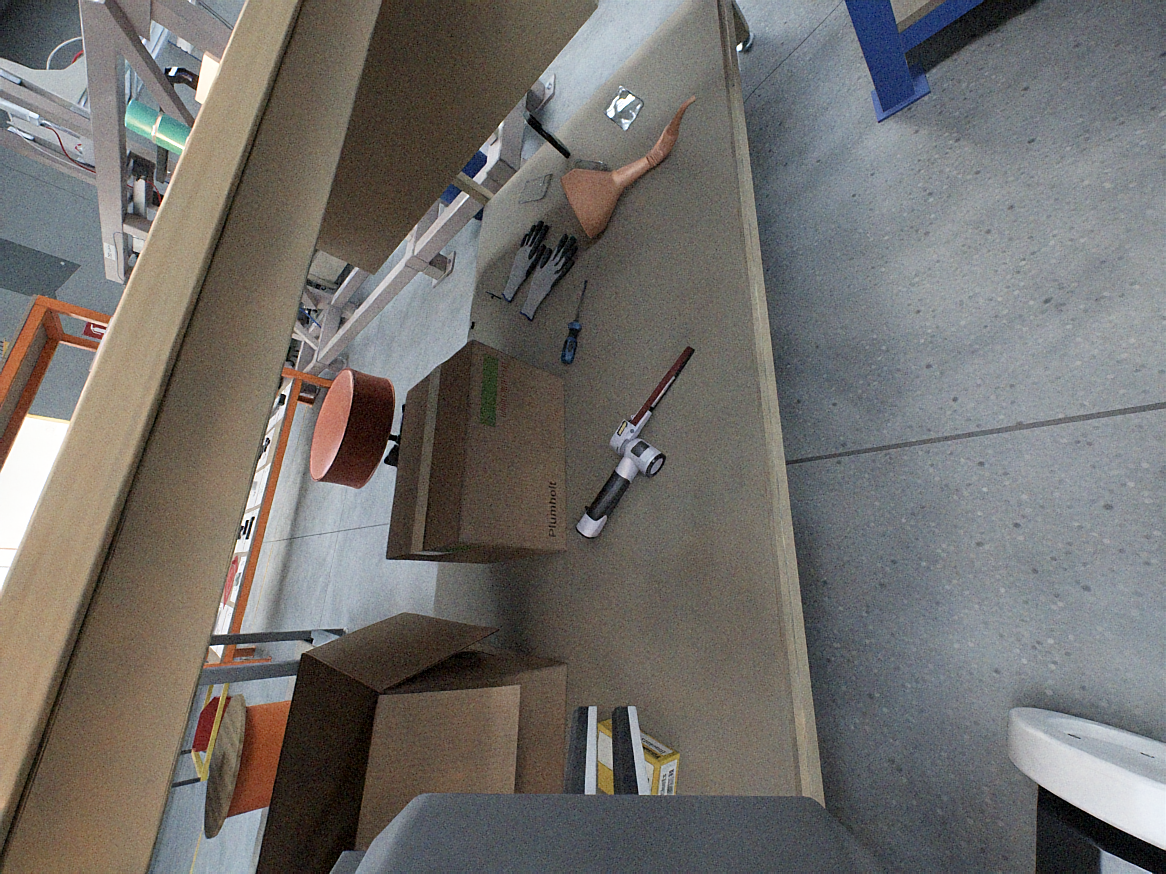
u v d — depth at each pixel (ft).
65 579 0.452
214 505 0.647
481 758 2.022
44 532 0.449
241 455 0.682
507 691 2.147
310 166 0.848
